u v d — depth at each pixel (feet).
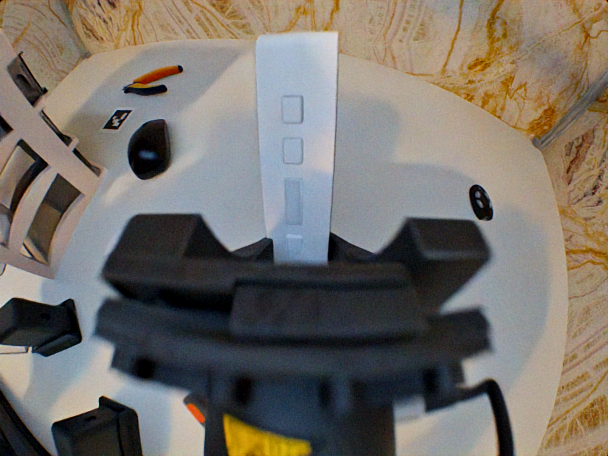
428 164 0.963
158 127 0.827
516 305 0.747
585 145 0.711
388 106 1.086
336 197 0.863
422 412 0.176
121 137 0.922
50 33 0.743
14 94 0.247
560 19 0.355
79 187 0.706
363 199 0.869
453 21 0.796
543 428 0.482
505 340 0.691
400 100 1.119
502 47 0.772
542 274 0.809
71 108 1.030
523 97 0.966
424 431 0.565
